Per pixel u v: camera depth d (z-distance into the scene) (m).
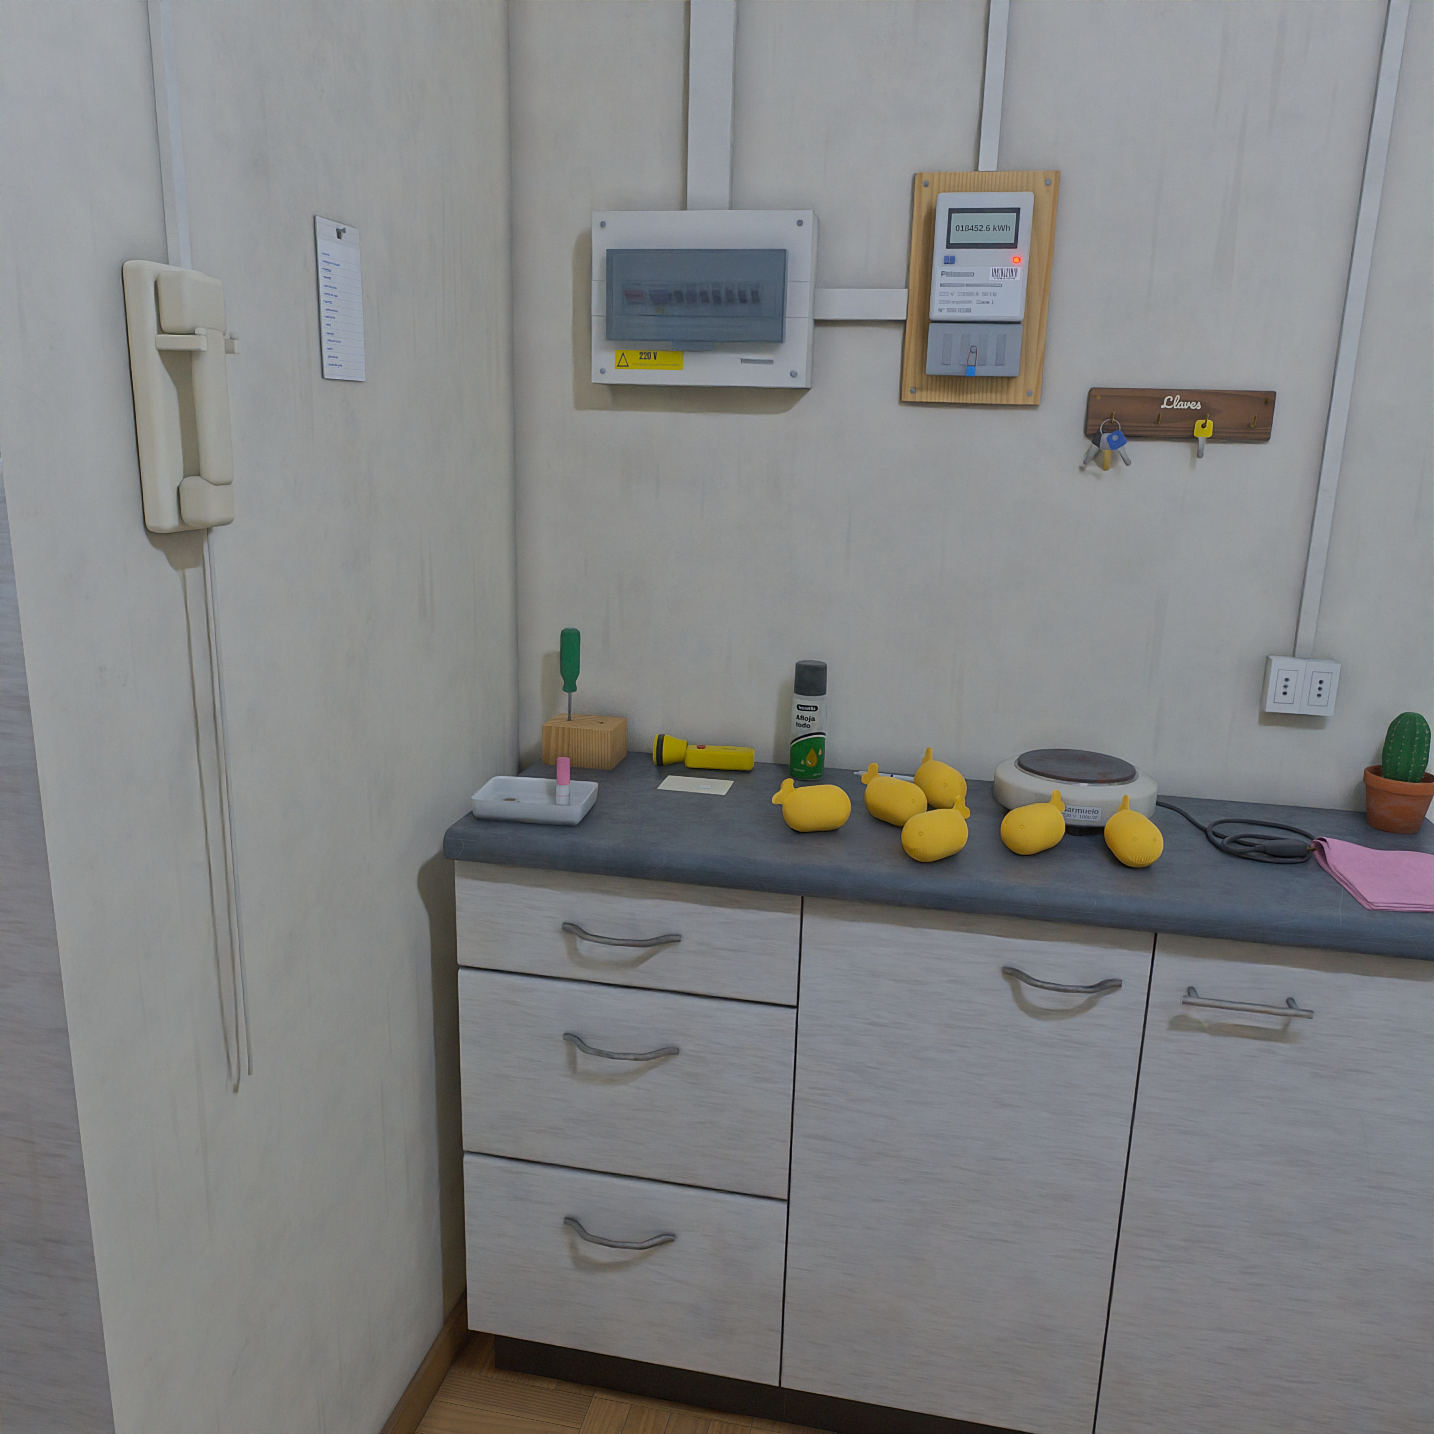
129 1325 1.083
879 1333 1.595
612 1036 1.572
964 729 1.795
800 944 1.501
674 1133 1.588
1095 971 1.417
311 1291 1.408
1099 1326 1.525
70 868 0.966
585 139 1.709
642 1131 1.597
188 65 1.033
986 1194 1.514
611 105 1.691
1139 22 1.535
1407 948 1.307
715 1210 1.602
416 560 1.535
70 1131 1.002
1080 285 1.621
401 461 1.474
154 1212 1.106
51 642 0.927
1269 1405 1.502
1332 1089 1.391
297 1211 1.362
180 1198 1.144
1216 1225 1.460
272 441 1.199
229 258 1.109
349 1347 1.516
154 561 1.038
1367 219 1.523
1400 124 1.503
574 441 1.815
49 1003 0.975
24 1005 0.980
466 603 1.700
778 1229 1.589
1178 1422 1.534
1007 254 1.565
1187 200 1.571
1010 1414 1.582
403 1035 1.603
